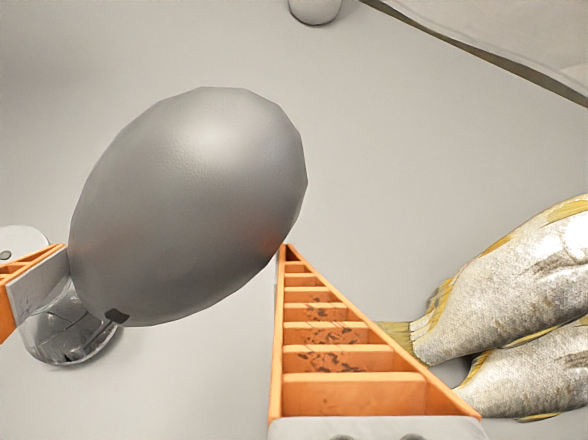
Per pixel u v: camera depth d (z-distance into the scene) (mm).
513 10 524
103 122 431
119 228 108
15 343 311
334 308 101
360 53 542
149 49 498
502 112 514
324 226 397
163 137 101
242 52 515
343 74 516
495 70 557
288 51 527
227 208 103
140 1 544
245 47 521
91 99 446
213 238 108
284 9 573
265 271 365
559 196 452
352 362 85
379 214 411
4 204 369
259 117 105
